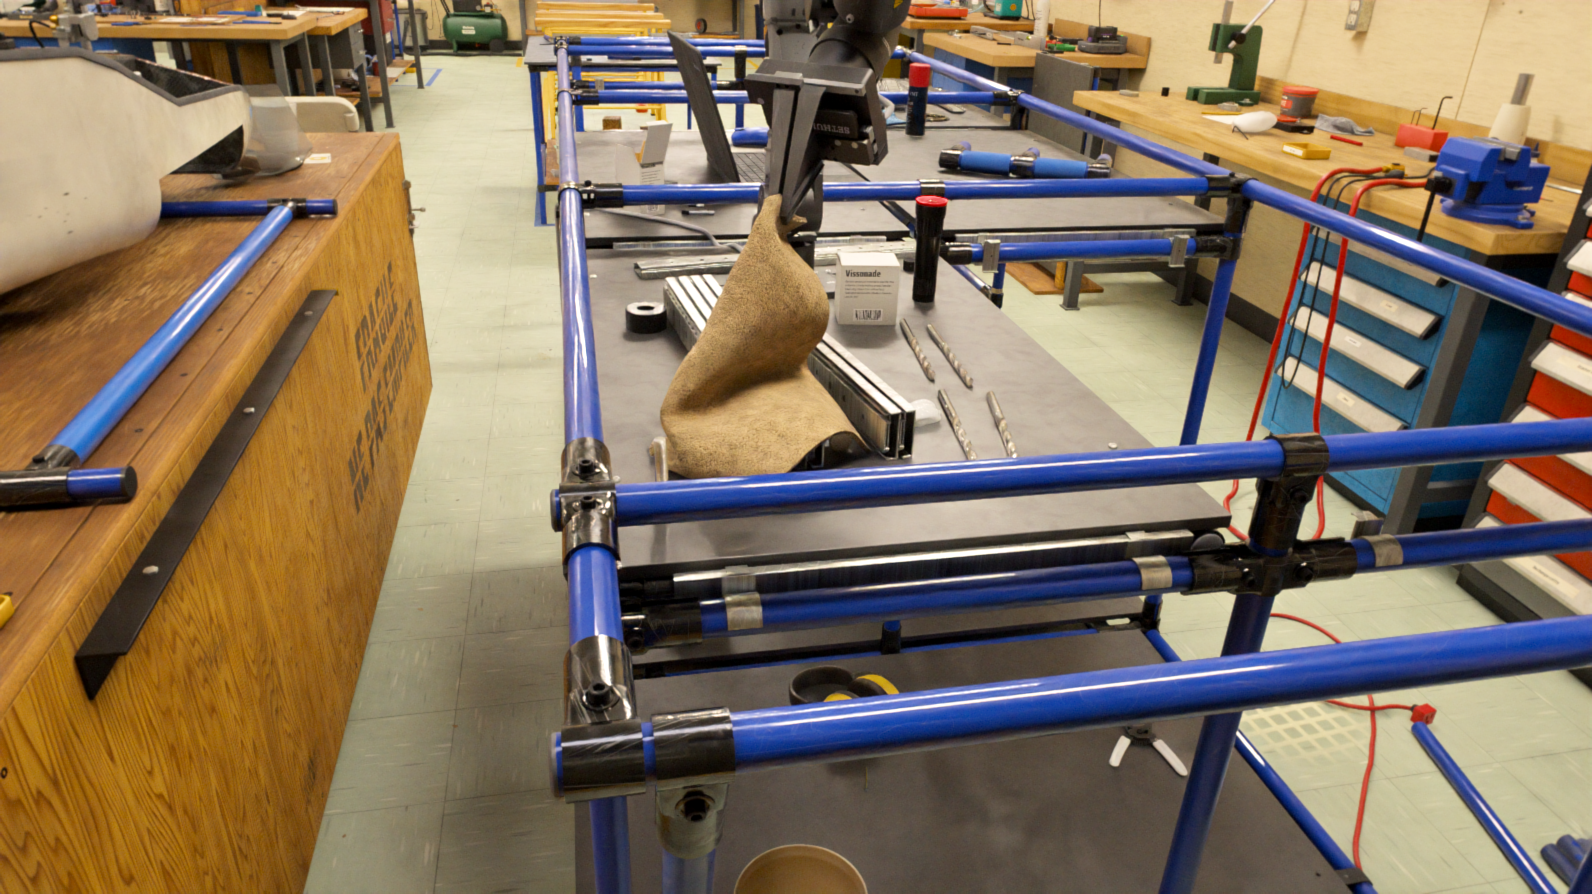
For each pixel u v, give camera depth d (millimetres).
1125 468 734
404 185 2634
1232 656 536
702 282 1171
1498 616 2297
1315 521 2652
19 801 745
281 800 1342
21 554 882
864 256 1197
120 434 1087
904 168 1984
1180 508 835
